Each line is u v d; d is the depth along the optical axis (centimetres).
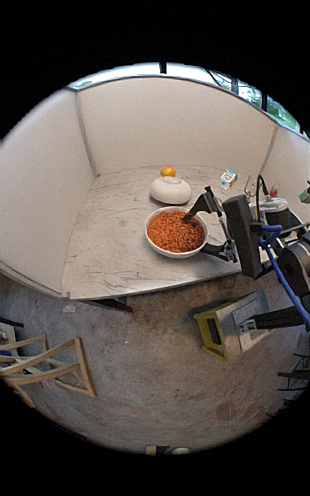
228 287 102.7
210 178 55.9
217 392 52.9
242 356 37.7
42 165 15.7
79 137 30.2
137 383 63.2
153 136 45.3
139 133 42.2
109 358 73.8
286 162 32.4
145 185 49.7
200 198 20.6
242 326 44.1
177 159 61.3
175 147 53.3
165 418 39.4
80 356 68.0
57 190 26.3
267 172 57.6
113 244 33.7
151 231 29.2
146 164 62.1
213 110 26.0
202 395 53.5
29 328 73.0
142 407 48.2
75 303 95.8
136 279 28.7
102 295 26.7
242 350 38.8
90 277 28.9
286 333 68.2
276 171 47.6
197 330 86.1
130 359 74.7
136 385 62.0
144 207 41.3
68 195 33.5
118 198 45.1
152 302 98.6
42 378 20.6
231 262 30.5
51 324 82.1
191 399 52.3
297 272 7.8
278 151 33.0
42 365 53.1
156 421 36.7
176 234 26.8
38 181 16.5
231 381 57.0
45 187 20.2
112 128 35.4
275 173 49.7
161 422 35.7
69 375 57.2
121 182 52.7
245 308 49.2
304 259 6.9
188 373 67.6
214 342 66.2
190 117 33.6
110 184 52.5
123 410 43.9
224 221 19.3
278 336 69.8
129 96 17.7
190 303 97.5
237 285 103.1
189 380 63.9
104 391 55.0
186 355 76.2
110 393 54.6
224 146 50.3
